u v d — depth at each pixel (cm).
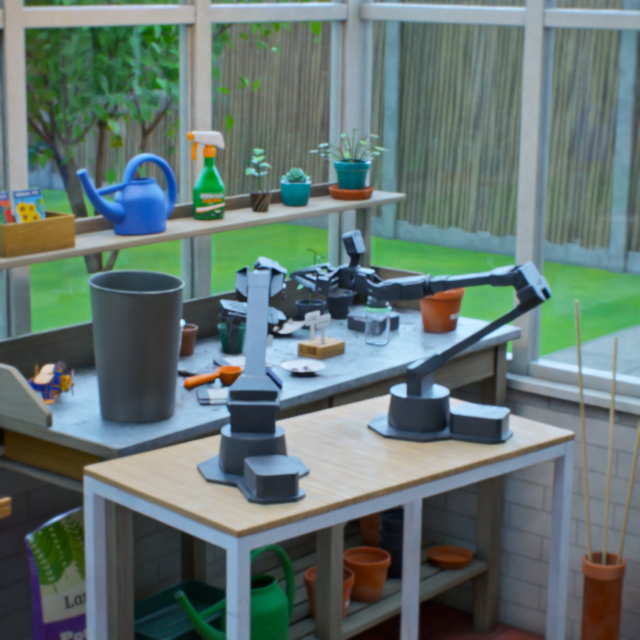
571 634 456.7
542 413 450.6
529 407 453.0
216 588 423.8
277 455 301.7
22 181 382.3
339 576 402.8
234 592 280.3
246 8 434.0
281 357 408.8
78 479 353.8
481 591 462.3
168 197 397.5
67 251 366.1
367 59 477.6
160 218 390.5
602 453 440.1
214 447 324.7
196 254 433.7
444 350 332.2
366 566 425.0
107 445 332.5
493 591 462.9
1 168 379.1
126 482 302.0
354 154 451.0
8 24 371.8
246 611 282.1
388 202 458.2
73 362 392.8
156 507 294.6
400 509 451.2
